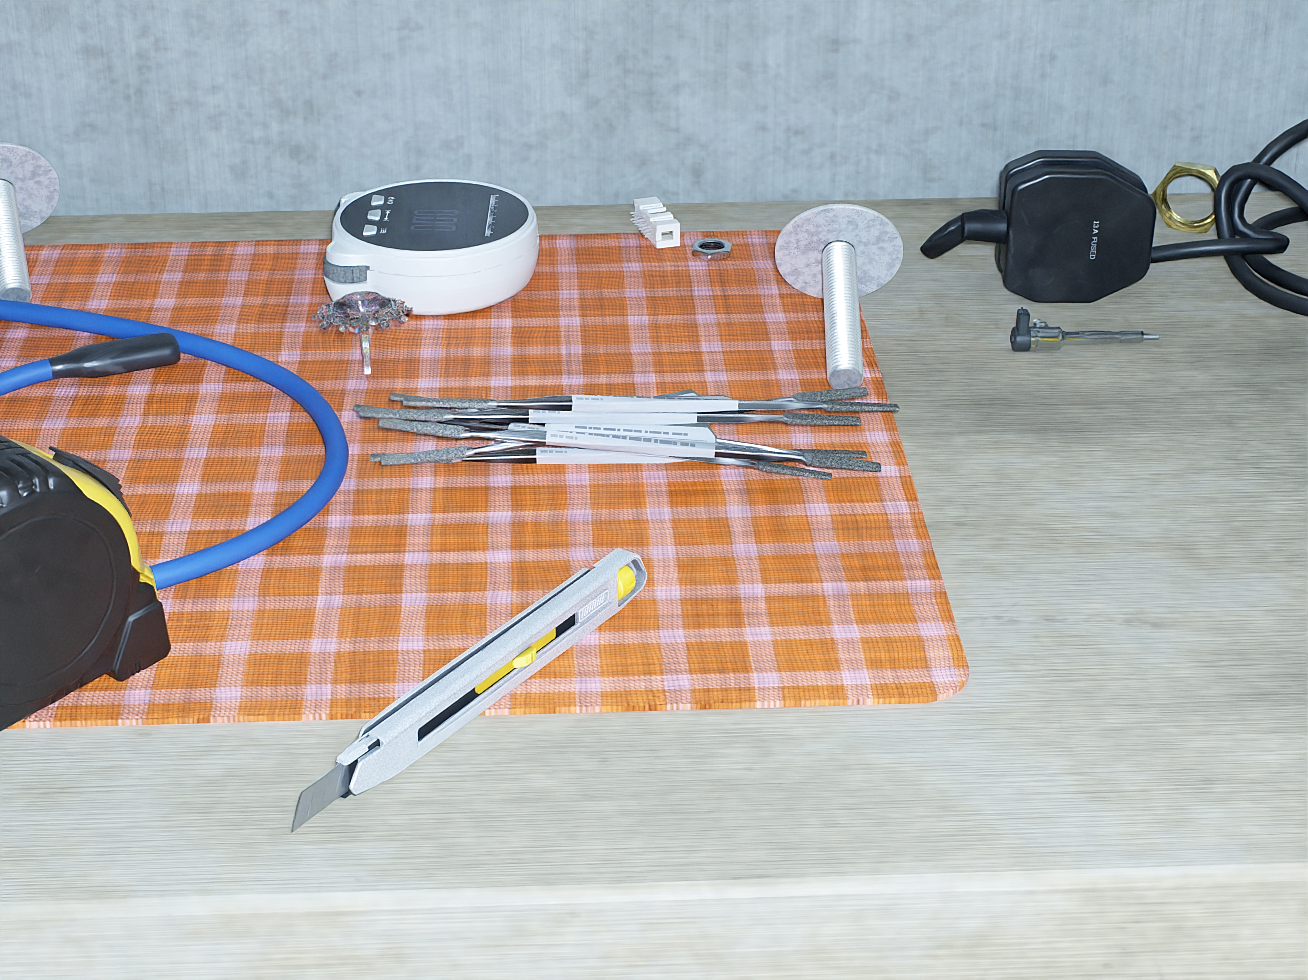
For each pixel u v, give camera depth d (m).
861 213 0.867
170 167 0.975
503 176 0.983
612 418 0.778
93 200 0.980
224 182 0.979
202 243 0.945
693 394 0.795
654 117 0.975
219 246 0.943
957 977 0.614
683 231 0.960
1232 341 0.870
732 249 0.939
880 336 0.875
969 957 0.612
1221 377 0.845
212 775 0.640
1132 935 0.611
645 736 0.656
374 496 0.768
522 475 0.780
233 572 0.727
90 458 0.791
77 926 0.595
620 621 0.703
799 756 0.647
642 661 0.684
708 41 0.962
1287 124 0.989
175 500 0.766
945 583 0.725
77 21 0.947
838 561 0.732
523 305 0.894
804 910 0.603
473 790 0.634
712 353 0.858
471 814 0.625
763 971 0.611
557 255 0.934
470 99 0.968
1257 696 0.672
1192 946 0.613
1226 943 0.613
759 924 0.604
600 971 0.608
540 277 0.916
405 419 0.796
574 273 0.919
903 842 0.614
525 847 0.613
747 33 0.961
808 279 0.891
